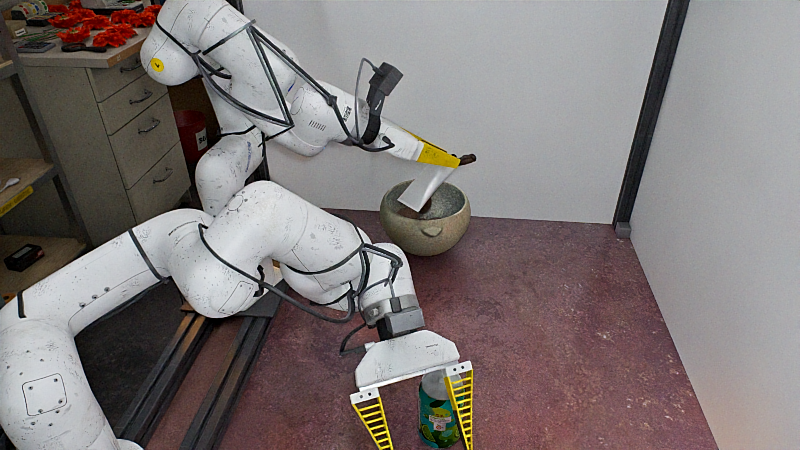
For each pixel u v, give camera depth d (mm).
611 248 1244
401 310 674
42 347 545
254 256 589
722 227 842
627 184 1233
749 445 734
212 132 3423
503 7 1081
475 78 1166
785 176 689
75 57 1969
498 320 1046
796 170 667
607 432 839
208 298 573
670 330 1015
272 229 580
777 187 705
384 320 734
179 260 596
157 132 2465
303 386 913
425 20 1110
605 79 1138
